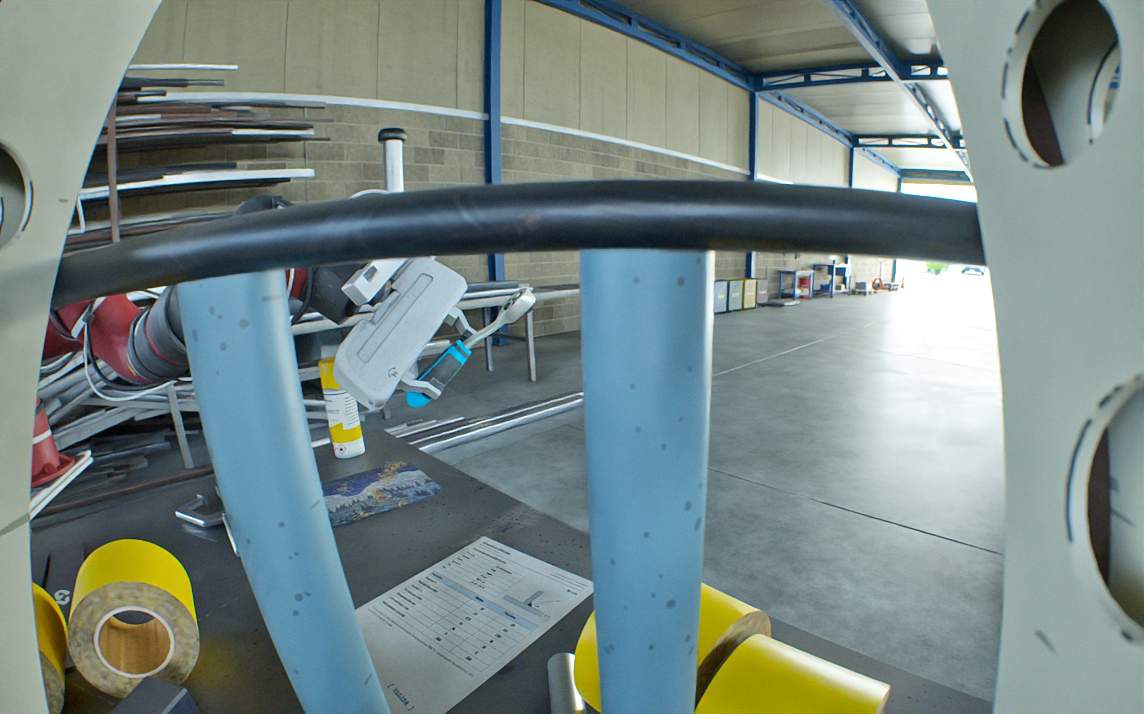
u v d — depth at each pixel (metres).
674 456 0.183
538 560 0.675
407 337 0.559
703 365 0.182
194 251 0.165
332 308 0.518
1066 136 0.148
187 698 0.333
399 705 0.428
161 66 2.456
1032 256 0.133
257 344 0.182
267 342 0.186
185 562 0.600
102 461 2.430
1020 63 0.129
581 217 0.164
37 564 0.507
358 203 0.165
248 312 0.176
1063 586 0.118
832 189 0.164
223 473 0.188
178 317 0.405
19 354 0.147
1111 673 0.095
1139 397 0.127
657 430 0.178
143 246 0.165
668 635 0.208
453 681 0.464
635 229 0.166
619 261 0.162
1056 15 0.136
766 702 0.294
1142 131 0.084
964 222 0.161
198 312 0.165
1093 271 0.108
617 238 0.169
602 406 0.181
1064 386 0.122
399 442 1.084
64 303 0.179
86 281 0.168
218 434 0.181
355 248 0.169
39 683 0.141
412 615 0.554
